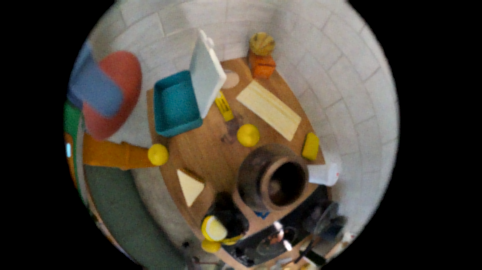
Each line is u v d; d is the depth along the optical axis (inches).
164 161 9.52
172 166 11.01
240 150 12.43
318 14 4.20
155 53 9.17
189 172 10.59
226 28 10.57
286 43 12.13
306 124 14.43
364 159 4.97
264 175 6.33
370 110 3.84
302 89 14.02
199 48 8.19
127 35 4.24
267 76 15.49
